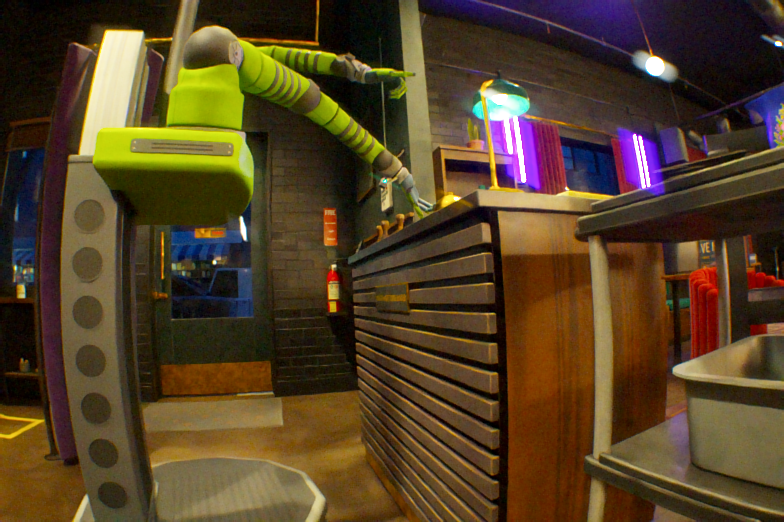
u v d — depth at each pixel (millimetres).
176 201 797
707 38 3380
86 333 616
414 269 969
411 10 2014
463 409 767
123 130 559
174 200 787
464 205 691
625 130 4322
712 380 336
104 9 2579
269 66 804
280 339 2877
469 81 3628
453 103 3541
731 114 5268
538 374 670
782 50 3056
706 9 2876
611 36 3746
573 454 683
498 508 625
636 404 749
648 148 4447
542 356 676
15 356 2175
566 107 4014
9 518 721
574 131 4007
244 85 774
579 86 4135
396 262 1101
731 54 3556
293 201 3004
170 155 597
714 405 343
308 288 2979
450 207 745
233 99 666
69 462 1304
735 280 653
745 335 629
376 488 1353
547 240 702
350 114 3215
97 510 567
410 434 1054
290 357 2886
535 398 664
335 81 3202
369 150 1240
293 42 1875
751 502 234
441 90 3516
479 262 670
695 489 302
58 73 2431
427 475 904
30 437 1464
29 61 2307
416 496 980
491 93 794
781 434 253
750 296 808
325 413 2385
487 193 652
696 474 348
